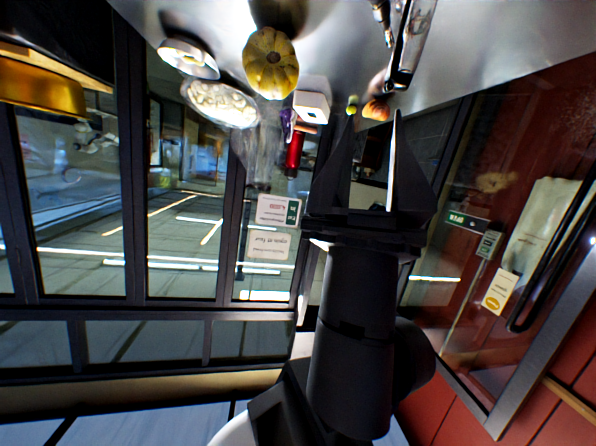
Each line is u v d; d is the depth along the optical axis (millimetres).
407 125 2710
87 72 491
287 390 145
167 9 285
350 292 122
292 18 254
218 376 1489
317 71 375
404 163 116
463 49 247
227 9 261
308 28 266
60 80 460
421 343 160
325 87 437
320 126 818
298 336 1336
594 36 196
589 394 753
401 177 114
